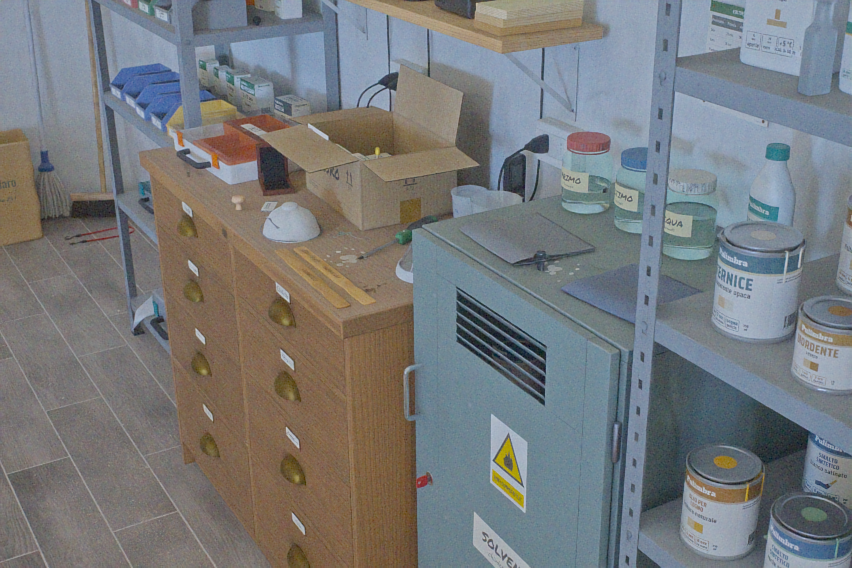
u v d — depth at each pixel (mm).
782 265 1329
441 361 1935
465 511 1979
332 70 3037
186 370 2950
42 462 3198
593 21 2093
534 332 1659
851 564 1494
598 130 2150
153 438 3306
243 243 2293
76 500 3029
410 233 2251
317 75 3193
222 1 2862
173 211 2738
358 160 2261
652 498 1641
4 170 4555
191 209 2603
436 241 1875
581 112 2183
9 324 4002
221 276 2524
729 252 1351
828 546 1353
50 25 4777
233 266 2436
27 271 4427
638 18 1986
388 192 2313
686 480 1508
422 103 2464
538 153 2234
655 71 1330
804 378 1272
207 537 2876
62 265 4476
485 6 1989
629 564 1598
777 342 1371
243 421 2616
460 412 1915
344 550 2224
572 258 1793
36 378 3643
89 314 4069
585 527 1654
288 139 2410
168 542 2860
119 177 3718
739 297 1357
